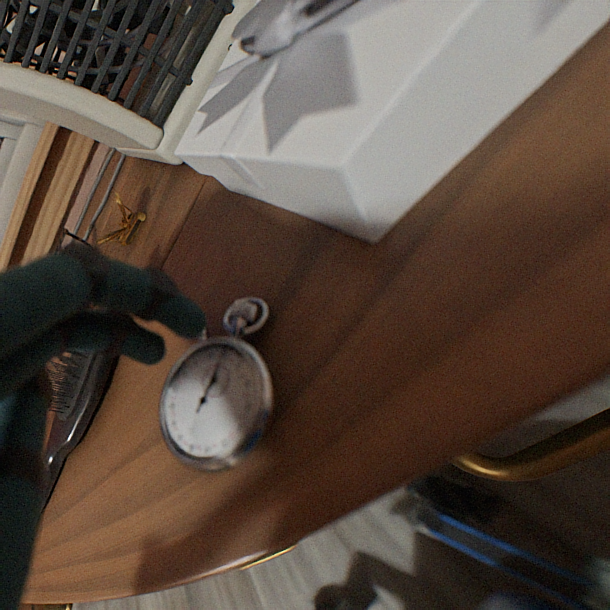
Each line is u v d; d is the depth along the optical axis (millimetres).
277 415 56
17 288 52
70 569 141
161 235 145
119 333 84
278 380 58
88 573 122
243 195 75
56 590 144
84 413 173
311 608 235
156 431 115
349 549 226
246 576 438
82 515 155
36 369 78
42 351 74
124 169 229
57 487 208
